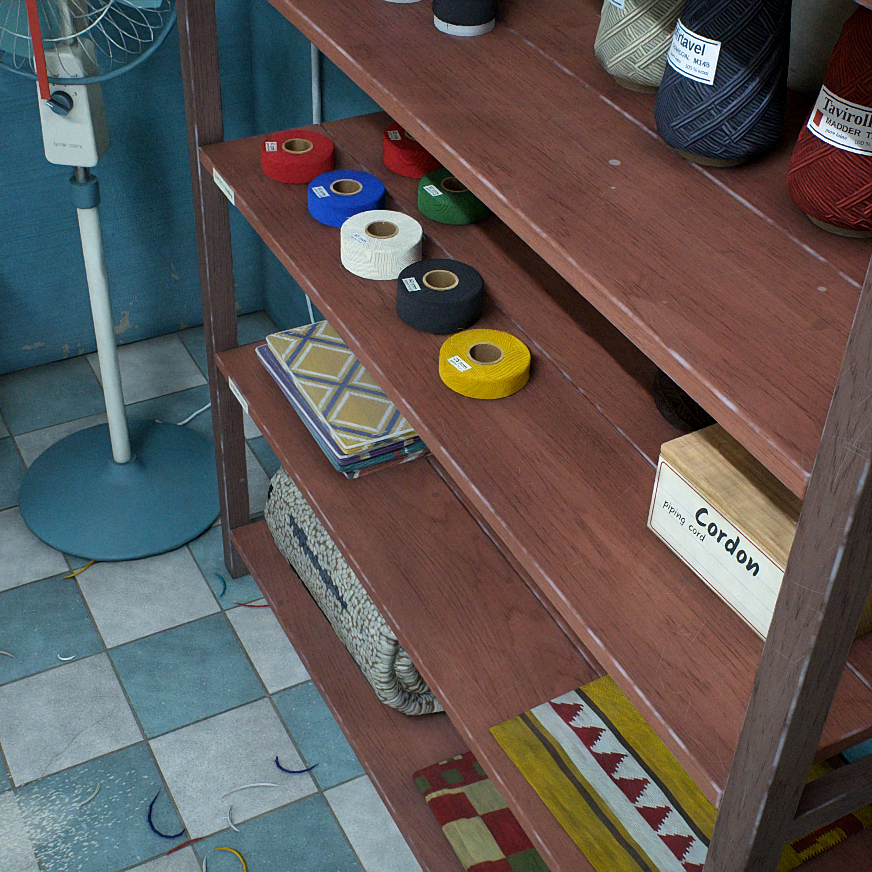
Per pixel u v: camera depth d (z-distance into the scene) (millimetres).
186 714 2114
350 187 1707
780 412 887
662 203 1096
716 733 1085
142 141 2619
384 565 1701
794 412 887
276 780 2025
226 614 2282
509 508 1283
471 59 1299
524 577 1695
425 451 1867
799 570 871
